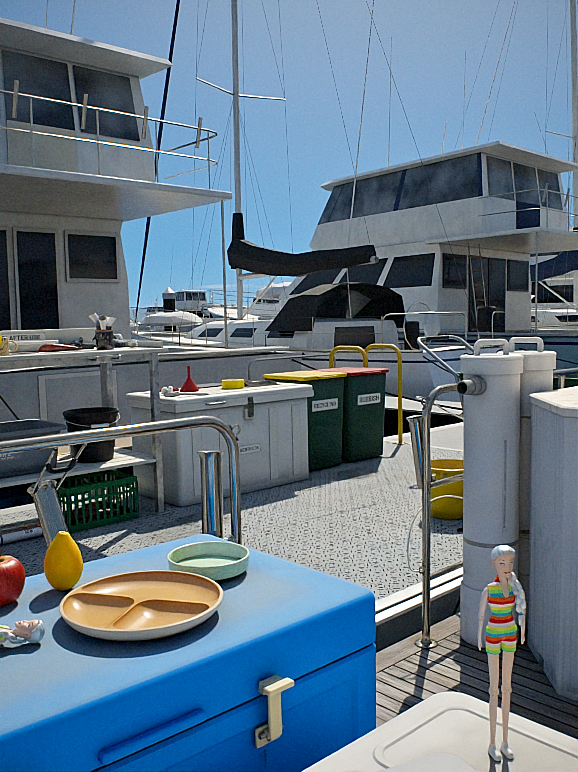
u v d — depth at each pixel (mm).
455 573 2886
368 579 2847
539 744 998
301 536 3436
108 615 1066
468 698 1132
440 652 2204
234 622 1057
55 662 937
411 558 3082
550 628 1995
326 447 4945
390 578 2851
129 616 1033
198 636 1012
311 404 4815
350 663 1135
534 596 2152
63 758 815
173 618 1049
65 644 991
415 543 3286
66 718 818
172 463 4043
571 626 1888
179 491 4021
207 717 951
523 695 1932
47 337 3996
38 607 1123
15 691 861
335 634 1108
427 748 999
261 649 1009
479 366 2149
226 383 4419
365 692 1164
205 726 951
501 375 2140
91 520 3632
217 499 1719
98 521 3658
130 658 947
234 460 1707
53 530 1516
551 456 1975
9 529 3642
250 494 4289
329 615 1100
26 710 818
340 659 1128
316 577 1236
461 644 2254
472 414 2188
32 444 1376
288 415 4516
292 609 1101
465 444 2231
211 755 967
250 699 1004
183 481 4020
